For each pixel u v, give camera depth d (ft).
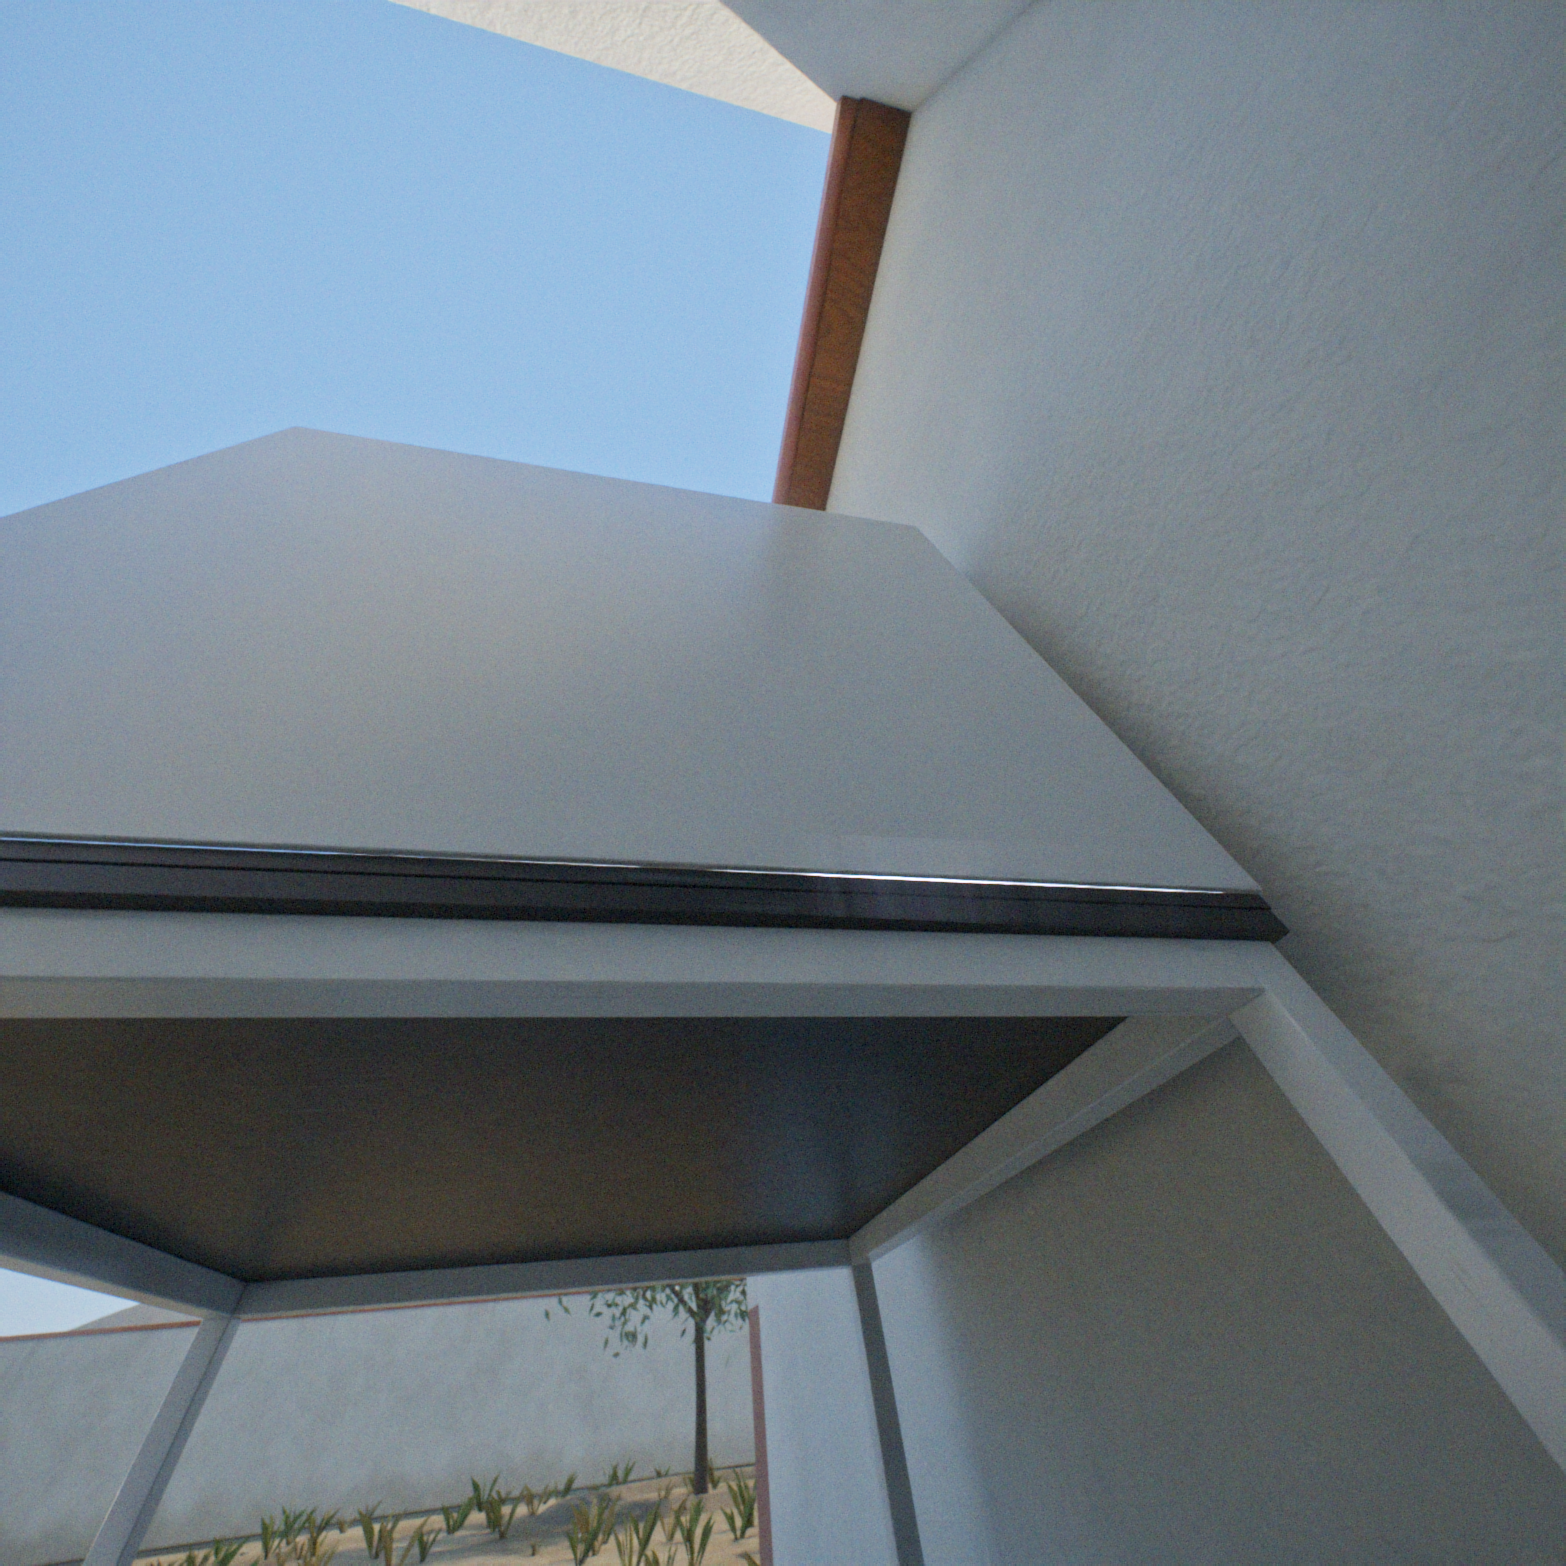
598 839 1.079
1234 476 1.811
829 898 1.089
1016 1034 1.490
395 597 1.663
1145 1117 1.937
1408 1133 0.952
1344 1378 1.354
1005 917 1.129
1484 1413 1.133
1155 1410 1.815
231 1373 26.999
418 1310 29.678
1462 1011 1.210
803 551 2.655
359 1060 1.280
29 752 1.009
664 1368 29.667
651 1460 27.260
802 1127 1.856
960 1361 2.854
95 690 1.157
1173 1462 1.744
